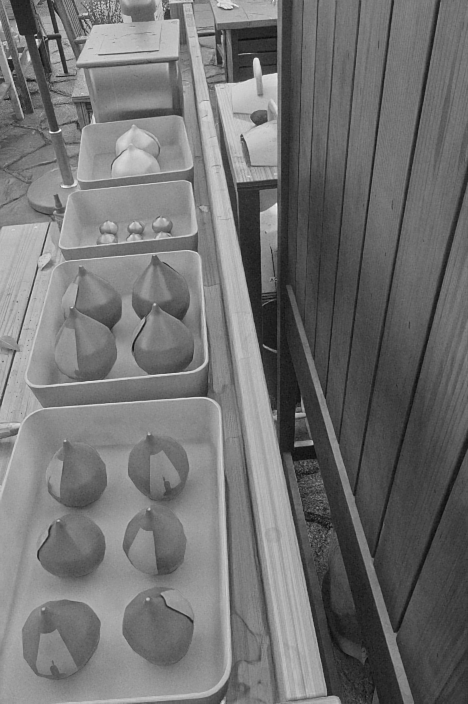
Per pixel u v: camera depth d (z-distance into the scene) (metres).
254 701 0.270
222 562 0.292
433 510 0.505
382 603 0.741
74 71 4.957
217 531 0.329
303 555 1.458
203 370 0.380
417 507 0.547
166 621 0.259
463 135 0.376
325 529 1.662
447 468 0.463
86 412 0.360
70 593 0.310
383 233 0.561
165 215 0.598
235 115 1.396
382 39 0.506
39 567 0.322
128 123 0.708
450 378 0.438
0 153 3.766
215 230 0.482
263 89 1.396
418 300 0.487
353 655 1.407
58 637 0.257
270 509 0.268
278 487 0.277
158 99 0.713
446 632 0.505
